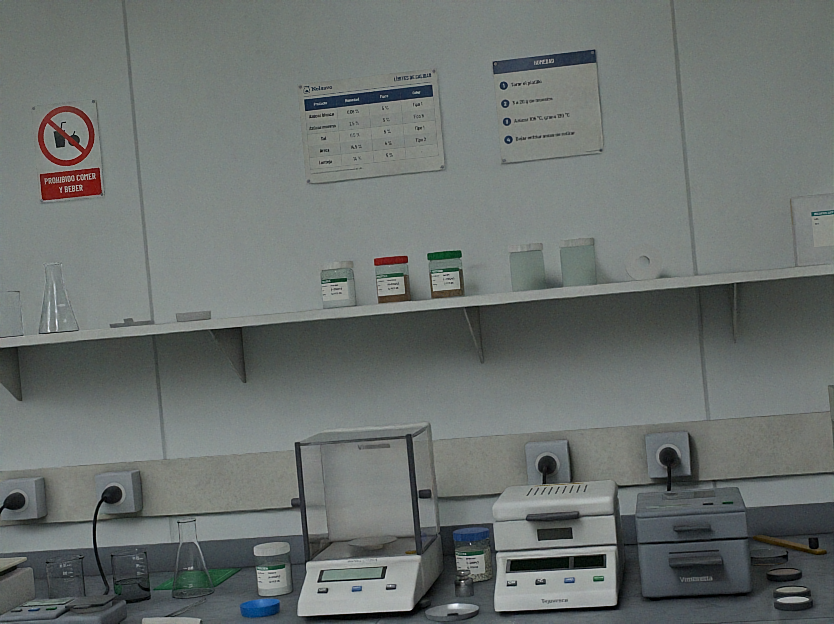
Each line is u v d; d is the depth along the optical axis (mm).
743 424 2787
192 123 2980
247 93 2958
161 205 2996
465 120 2881
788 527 2774
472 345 2889
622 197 2830
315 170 2932
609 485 2501
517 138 2858
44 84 3034
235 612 2516
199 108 2976
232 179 2968
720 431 2795
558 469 2803
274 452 2952
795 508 2770
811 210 2590
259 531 2976
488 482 2876
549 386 2864
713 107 2796
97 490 2970
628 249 2831
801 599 2185
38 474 3043
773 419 2777
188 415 2997
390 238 2913
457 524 2903
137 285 3009
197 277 2986
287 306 2954
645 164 2821
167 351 3001
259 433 2971
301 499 2468
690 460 2761
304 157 2935
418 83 2890
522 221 2866
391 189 2910
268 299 2961
